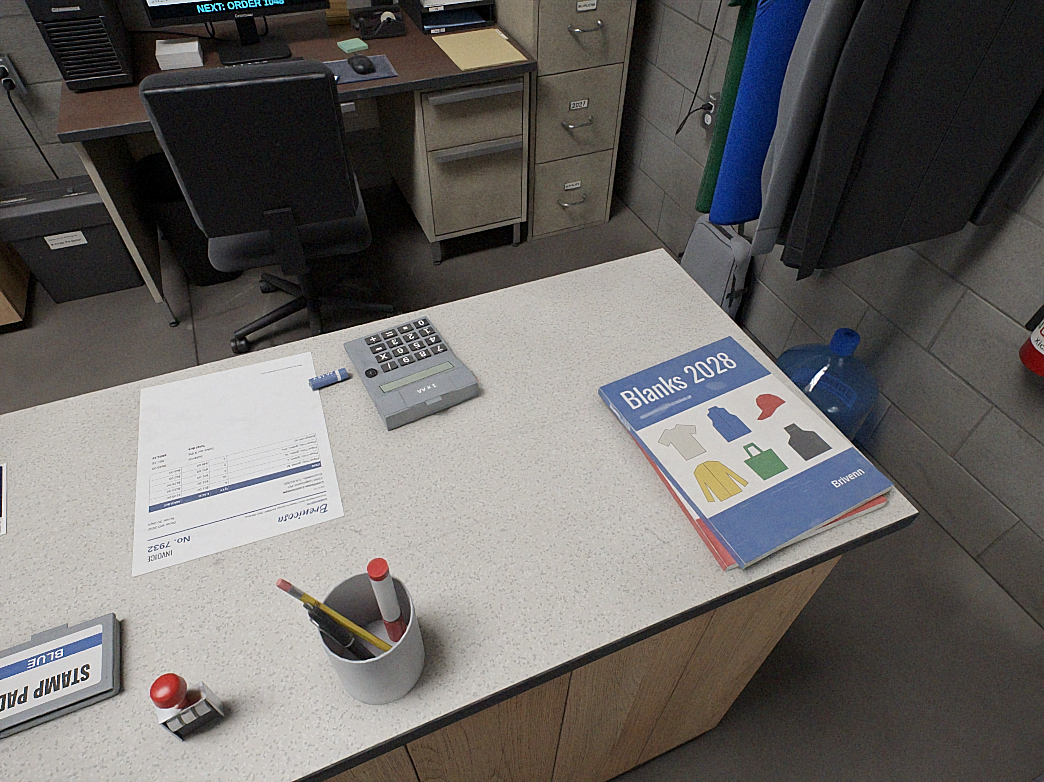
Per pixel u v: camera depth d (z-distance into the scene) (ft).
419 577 2.232
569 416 2.728
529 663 2.041
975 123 3.847
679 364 2.831
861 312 6.125
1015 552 5.376
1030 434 4.985
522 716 2.588
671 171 8.323
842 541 2.341
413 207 8.534
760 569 2.264
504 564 2.267
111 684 1.938
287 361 2.932
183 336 7.608
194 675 2.012
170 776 1.831
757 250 4.234
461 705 1.956
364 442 2.626
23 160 7.928
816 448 2.525
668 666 2.938
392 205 9.549
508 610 2.156
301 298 7.461
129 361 7.323
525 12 7.049
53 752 1.872
